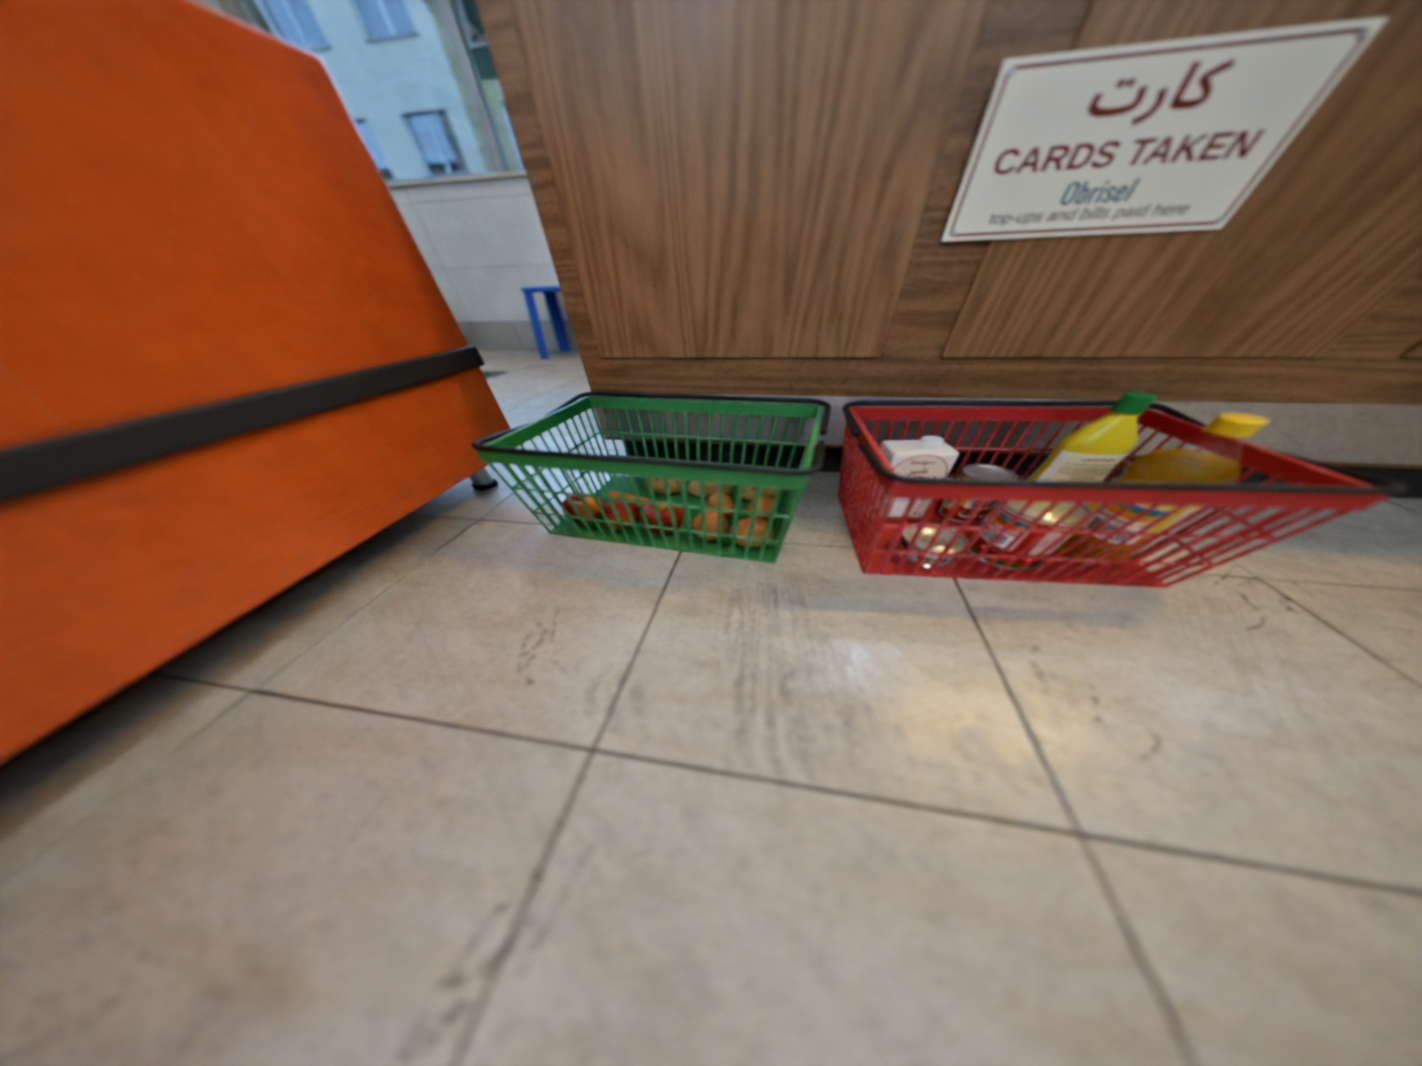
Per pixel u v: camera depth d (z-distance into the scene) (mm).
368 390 482
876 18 373
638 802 322
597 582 558
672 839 300
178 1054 222
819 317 583
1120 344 548
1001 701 388
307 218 411
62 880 290
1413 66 348
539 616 505
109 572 316
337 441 466
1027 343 565
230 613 391
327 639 482
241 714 400
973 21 366
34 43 259
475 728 382
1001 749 349
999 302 533
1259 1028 219
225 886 284
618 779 337
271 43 368
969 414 609
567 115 459
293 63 385
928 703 388
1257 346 525
